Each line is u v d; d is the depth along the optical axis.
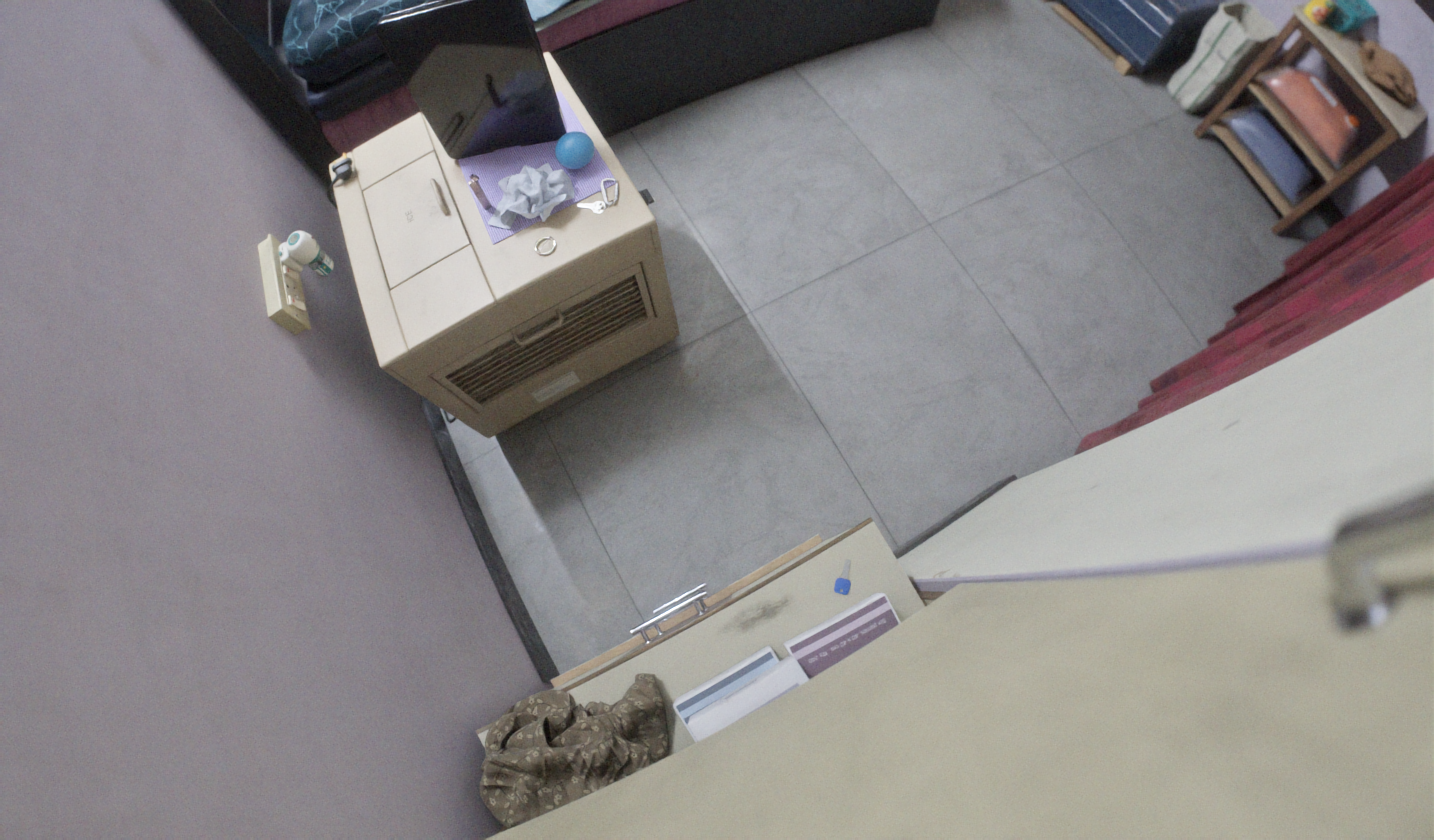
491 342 1.008
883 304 1.531
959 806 0.216
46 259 0.338
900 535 1.357
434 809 0.578
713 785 0.426
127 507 0.370
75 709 0.230
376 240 0.952
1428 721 0.080
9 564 0.224
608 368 1.371
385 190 0.986
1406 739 0.082
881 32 1.810
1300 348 0.687
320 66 0.981
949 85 1.786
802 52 1.741
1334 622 0.145
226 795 0.323
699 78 1.643
